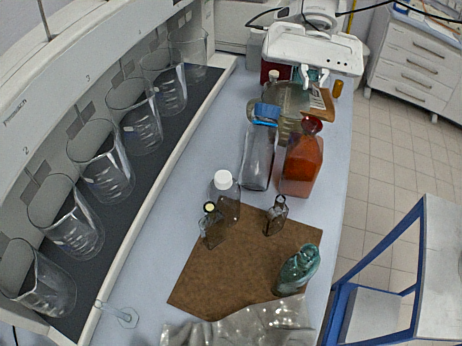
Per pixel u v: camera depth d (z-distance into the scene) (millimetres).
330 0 440
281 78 804
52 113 285
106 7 326
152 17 420
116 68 602
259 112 551
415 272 1369
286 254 536
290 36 472
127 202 550
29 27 425
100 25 310
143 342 428
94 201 548
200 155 678
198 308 471
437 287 477
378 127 2047
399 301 1050
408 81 1901
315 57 477
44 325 365
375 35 1993
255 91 824
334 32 906
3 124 209
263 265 522
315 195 620
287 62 504
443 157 1902
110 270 467
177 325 453
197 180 636
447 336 404
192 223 575
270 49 470
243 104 788
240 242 549
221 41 916
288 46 472
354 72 485
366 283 1353
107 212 534
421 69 1761
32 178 331
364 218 1585
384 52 1804
